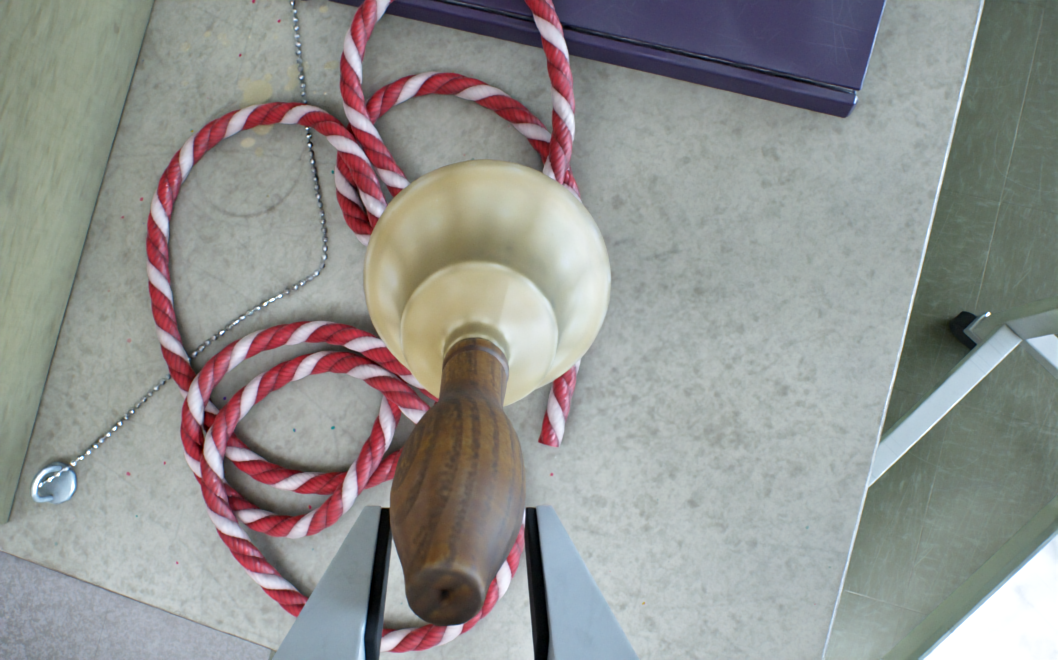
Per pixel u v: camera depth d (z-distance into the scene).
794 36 0.362
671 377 0.379
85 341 0.430
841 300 0.369
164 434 0.418
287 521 0.390
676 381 0.378
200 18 0.435
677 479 0.375
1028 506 1.168
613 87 0.395
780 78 0.363
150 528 0.416
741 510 0.369
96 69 0.411
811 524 0.364
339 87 0.418
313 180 0.414
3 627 1.421
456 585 0.130
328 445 0.403
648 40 0.373
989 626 0.478
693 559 0.371
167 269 0.420
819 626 0.360
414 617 0.390
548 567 0.146
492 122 0.403
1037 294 1.189
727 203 0.381
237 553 0.390
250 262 0.418
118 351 0.427
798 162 0.377
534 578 0.146
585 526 0.380
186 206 0.427
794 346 0.371
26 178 0.386
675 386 0.378
